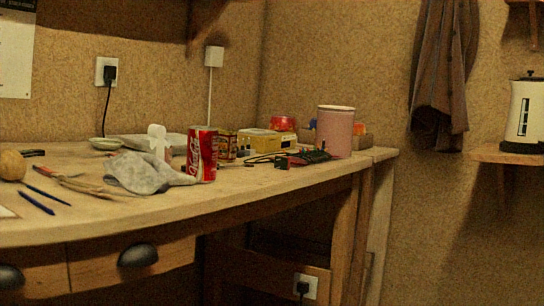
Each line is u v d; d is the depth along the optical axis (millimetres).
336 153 1635
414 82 1831
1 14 1235
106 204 873
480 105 1810
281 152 1682
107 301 1470
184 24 1853
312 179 1368
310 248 1991
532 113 1505
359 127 1863
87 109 1485
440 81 1716
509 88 1770
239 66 2123
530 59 1749
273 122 1972
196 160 1153
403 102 1943
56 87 1391
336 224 1655
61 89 1406
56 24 1396
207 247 1873
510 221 1692
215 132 1178
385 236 1882
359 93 2027
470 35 1782
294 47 2182
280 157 1399
